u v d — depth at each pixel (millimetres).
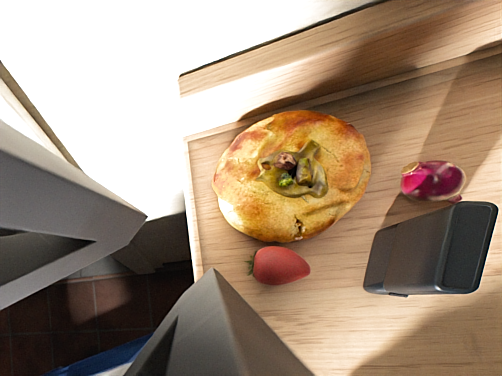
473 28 145
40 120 217
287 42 159
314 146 171
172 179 335
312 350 183
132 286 1134
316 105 188
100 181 327
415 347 164
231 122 206
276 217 179
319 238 184
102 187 59
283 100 187
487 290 154
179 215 472
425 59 162
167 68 178
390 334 169
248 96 181
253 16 149
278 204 179
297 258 170
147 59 170
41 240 62
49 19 143
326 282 182
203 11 145
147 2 139
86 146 255
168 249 749
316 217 173
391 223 171
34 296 1309
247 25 154
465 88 161
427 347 162
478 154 158
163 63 174
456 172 148
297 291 188
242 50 169
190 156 218
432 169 151
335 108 184
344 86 179
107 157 276
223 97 180
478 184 157
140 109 213
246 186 187
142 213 69
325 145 172
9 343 1355
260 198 183
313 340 183
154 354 53
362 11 147
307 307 185
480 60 159
